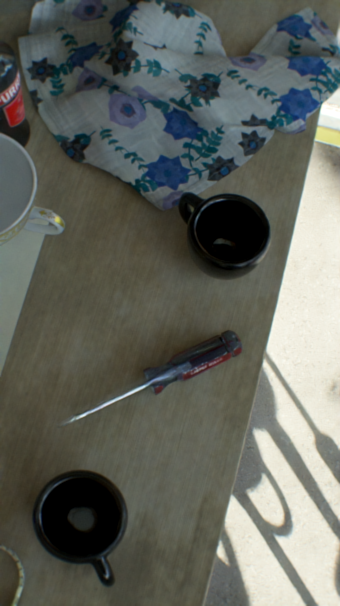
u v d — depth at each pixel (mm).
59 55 690
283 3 728
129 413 588
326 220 1635
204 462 579
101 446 578
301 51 704
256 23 718
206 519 565
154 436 583
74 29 689
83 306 614
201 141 669
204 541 560
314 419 1491
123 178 642
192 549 557
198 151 665
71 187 648
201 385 599
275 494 1439
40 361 597
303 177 665
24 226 615
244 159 665
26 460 571
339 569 1399
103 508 552
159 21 671
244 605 1369
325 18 725
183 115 667
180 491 571
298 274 1590
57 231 595
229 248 631
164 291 622
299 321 1556
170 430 585
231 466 579
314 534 1418
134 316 614
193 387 598
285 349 1535
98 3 709
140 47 641
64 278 621
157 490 570
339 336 1551
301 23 720
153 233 638
